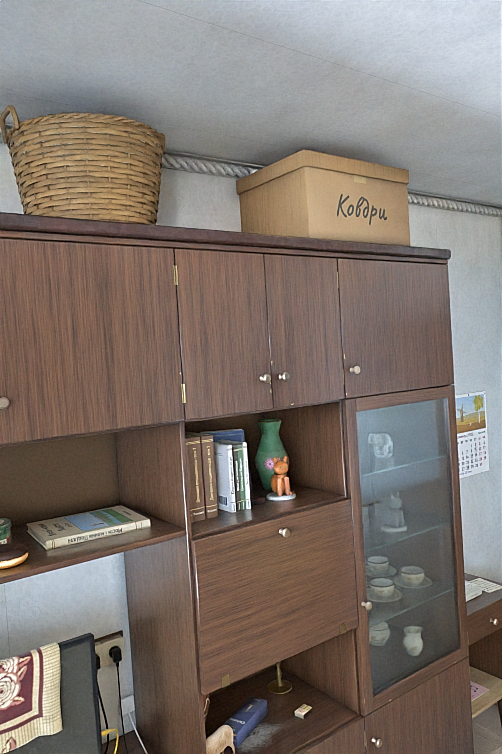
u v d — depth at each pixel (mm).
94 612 1918
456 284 3063
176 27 1303
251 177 2134
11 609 1770
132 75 1509
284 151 2153
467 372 3109
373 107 1808
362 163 2068
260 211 2117
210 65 1483
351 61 1509
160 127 1858
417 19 1333
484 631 2565
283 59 1476
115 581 1962
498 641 2792
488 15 1335
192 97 1658
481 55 1521
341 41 1407
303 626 1839
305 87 1641
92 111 1708
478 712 2565
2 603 1755
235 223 2261
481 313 3189
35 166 1524
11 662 1476
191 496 1772
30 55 1380
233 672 1685
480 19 1349
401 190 2195
